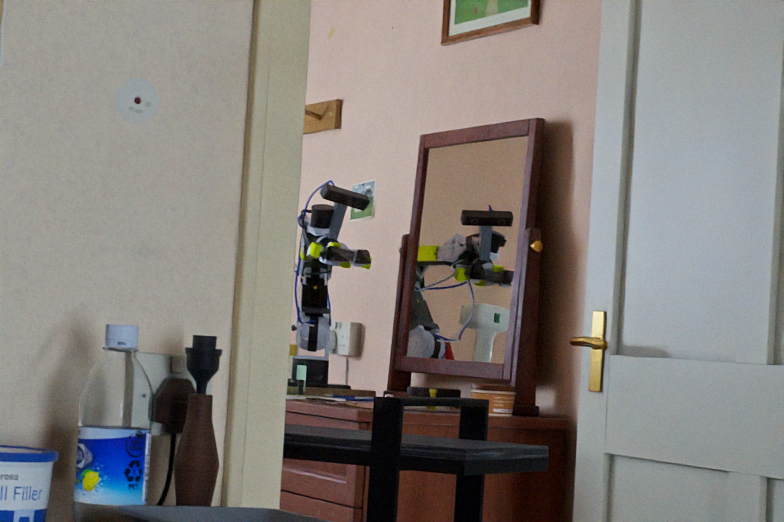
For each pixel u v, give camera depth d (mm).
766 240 3390
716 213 3558
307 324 4991
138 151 2215
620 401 3777
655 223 3739
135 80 2215
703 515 3523
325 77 5706
